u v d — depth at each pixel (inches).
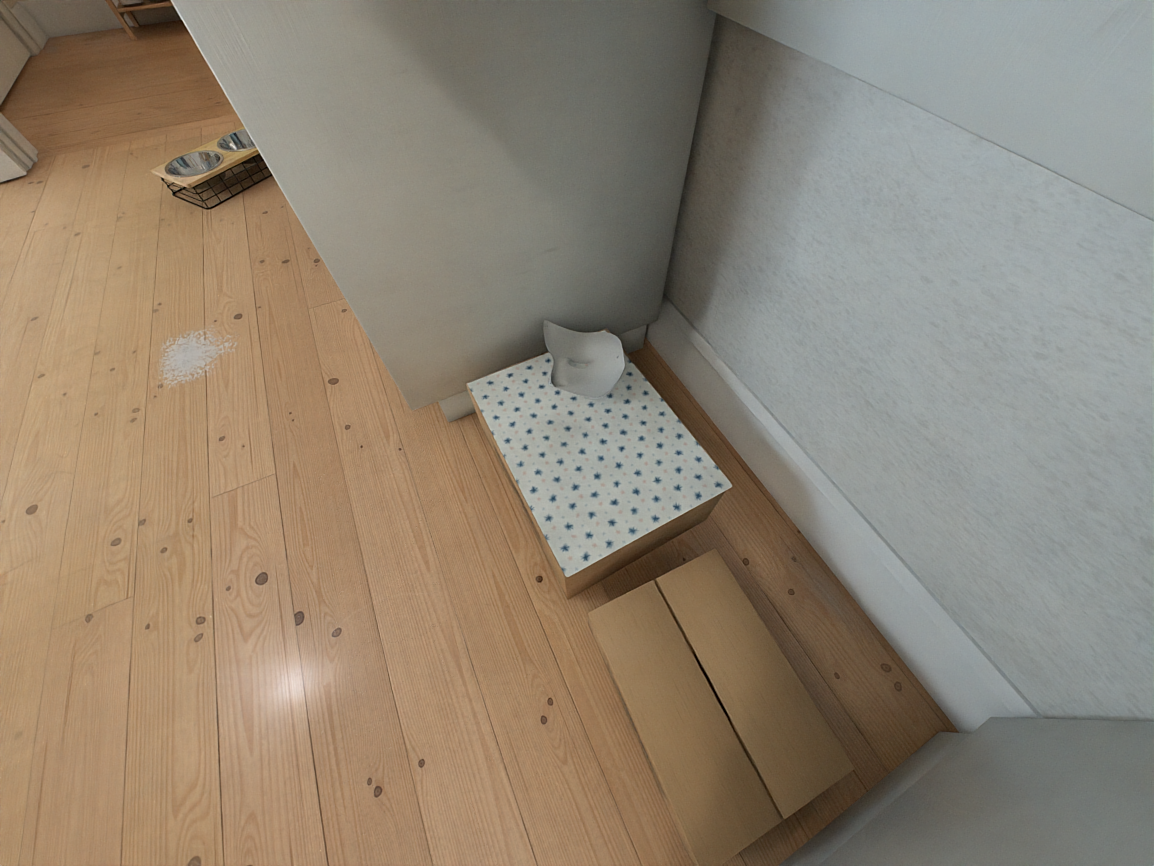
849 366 22.40
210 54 14.07
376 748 23.44
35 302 42.57
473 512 31.02
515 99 19.26
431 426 35.01
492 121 19.51
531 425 27.71
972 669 21.89
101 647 25.90
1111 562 15.39
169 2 83.29
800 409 26.87
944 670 23.43
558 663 25.83
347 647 26.14
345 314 42.04
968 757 19.52
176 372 37.77
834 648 26.44
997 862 13.62
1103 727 16.39
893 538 24.09
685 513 25.75
